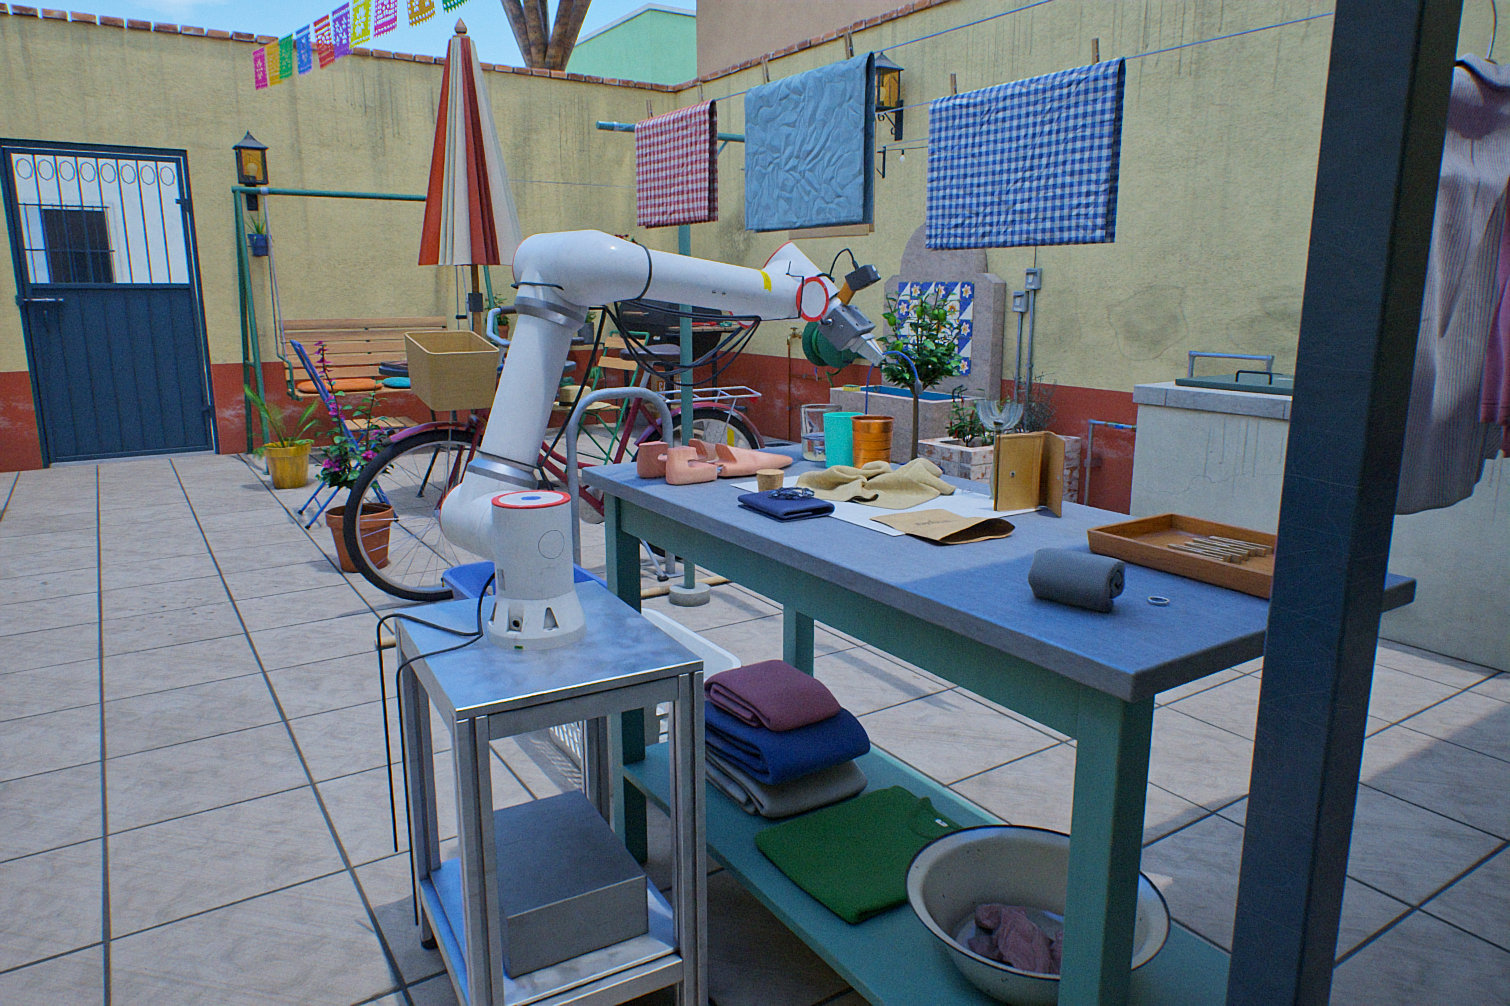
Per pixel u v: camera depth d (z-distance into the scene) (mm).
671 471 1671
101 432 6425
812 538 1326
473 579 3129
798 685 1824
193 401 6681
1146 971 1339
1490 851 2022
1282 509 651
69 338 6247
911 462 1648
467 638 1495
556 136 7696
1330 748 645
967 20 5463
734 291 1626
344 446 3851
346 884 1911
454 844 2048
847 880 1523
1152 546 1170
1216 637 951
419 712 1643
